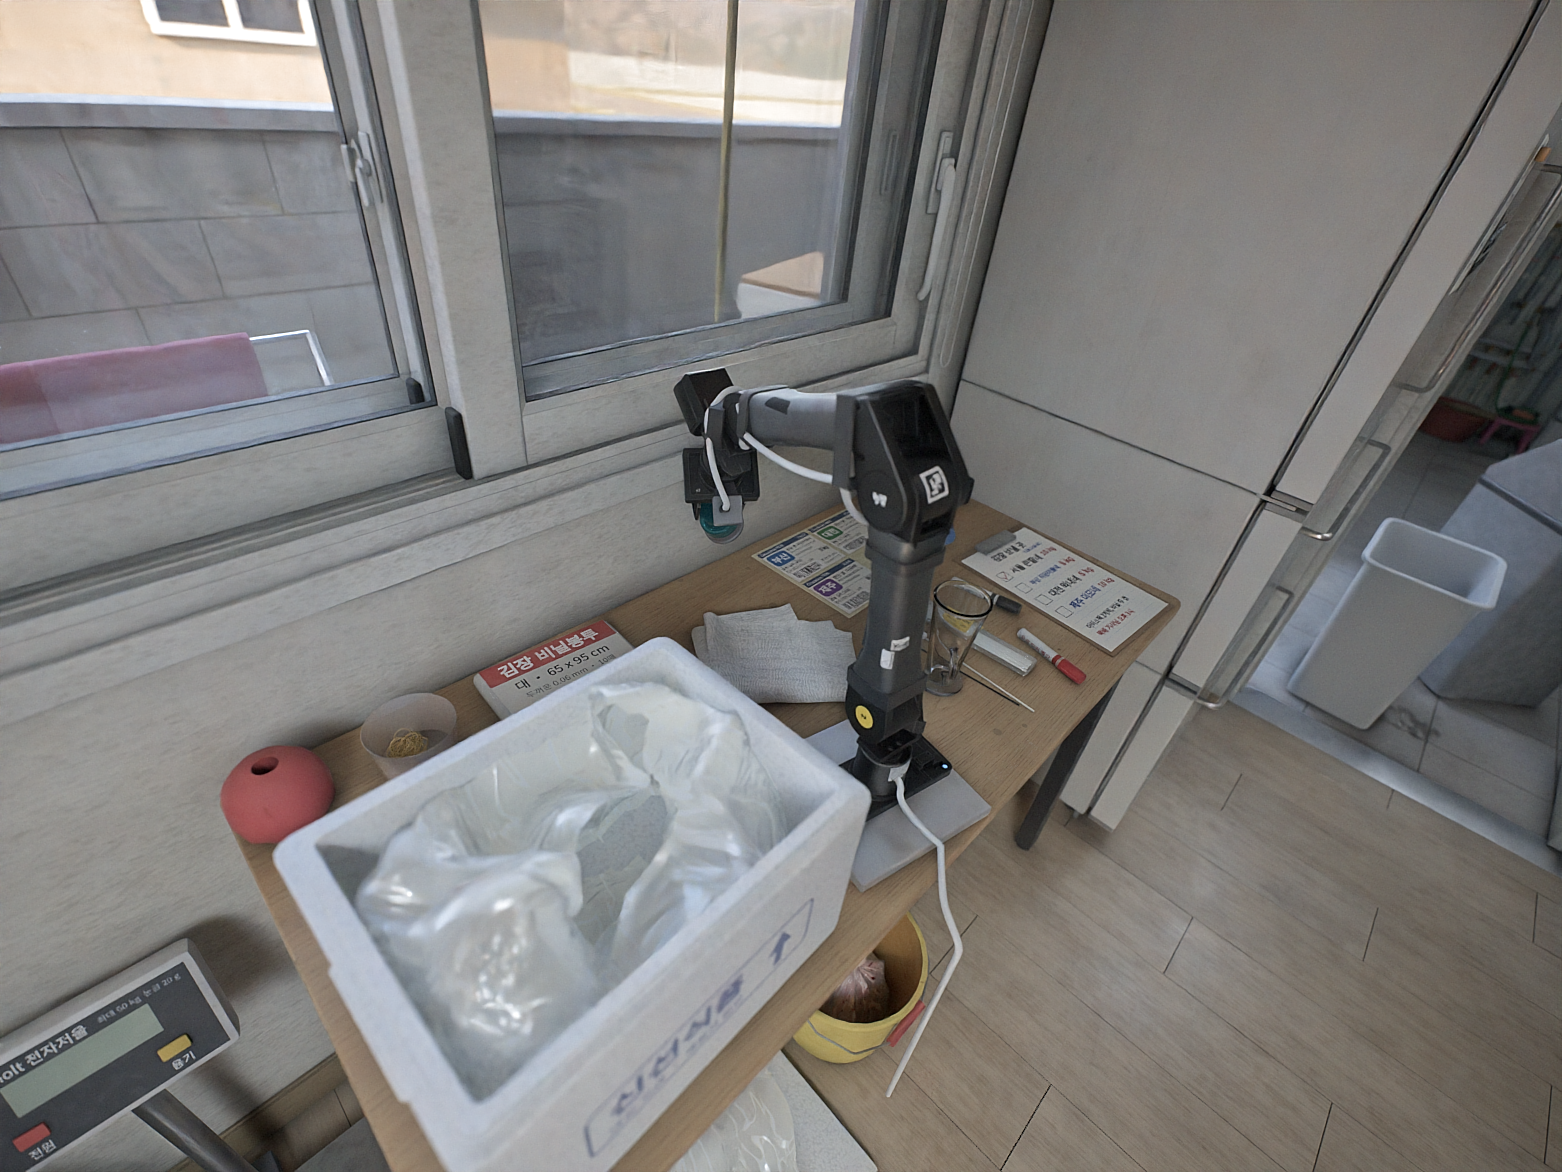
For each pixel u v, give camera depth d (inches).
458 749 23.22
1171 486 50.86
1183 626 54.04
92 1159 35.85
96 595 25.84
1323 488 44.52
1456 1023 56.98
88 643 25.33
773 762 25.70
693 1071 23.13
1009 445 58.61
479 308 30.32
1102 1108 49.80
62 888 28.66
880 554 26.60
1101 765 64.00
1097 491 54.84
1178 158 43.35
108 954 31.37
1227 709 84.47
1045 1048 52.60
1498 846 71.83
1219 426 47.27
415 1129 21.97
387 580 32.04
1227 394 46.25
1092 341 50.93
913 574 26.29
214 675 28.97
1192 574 52.13
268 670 30.49
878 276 55.06
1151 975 57.78
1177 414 48.81
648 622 42.39
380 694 35.12
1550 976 60.98
